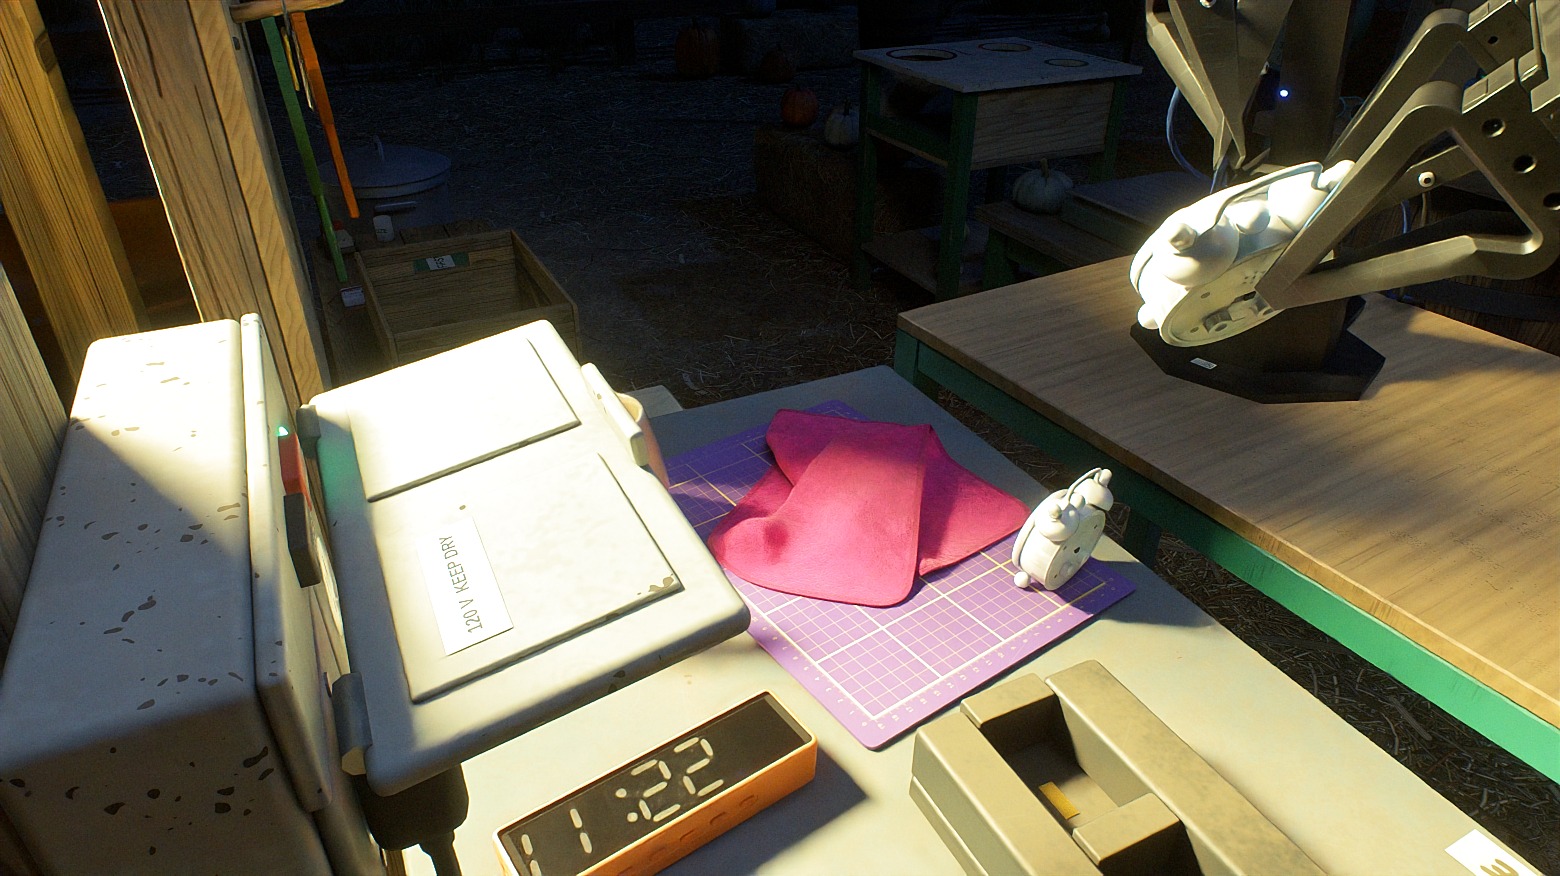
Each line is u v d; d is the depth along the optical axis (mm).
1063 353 914
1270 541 676
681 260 3737
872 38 7179
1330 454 762
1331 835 458
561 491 276
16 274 2435
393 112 5827
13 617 205
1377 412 819
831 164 3634
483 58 7342
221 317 665
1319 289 296
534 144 5203
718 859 446
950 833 443
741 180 4645
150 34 576
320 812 212
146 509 230
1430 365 895
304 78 715
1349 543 664
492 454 298
